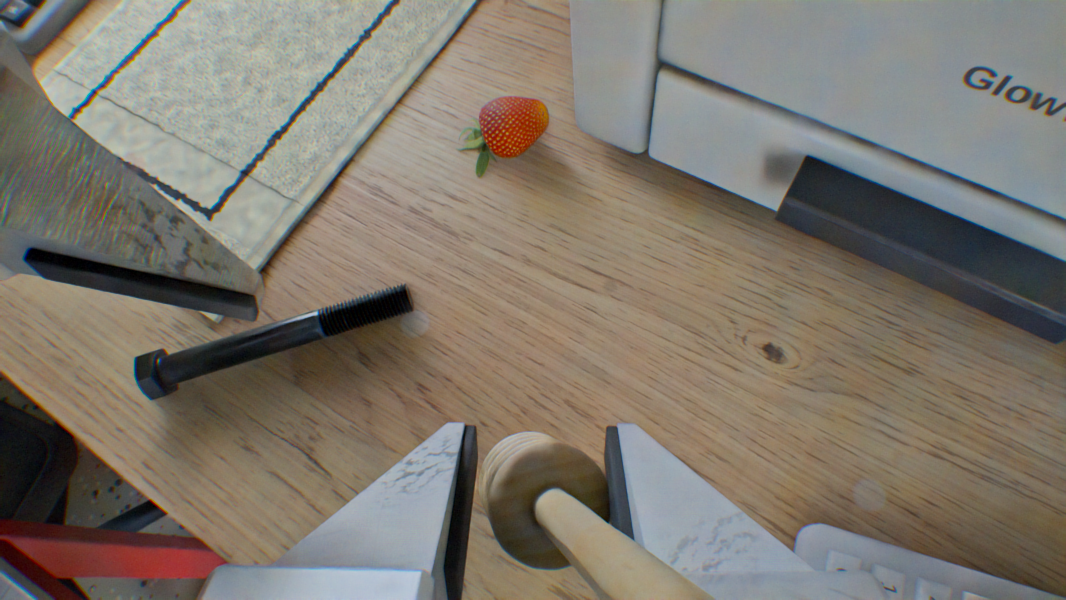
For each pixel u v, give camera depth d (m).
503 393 0.311
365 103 0.387
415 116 0.384
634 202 0.345
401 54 0.400
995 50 0.191
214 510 0.303
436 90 0.391
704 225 0.335
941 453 0.279
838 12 0.210
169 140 0.393
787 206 0.268
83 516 1.056
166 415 0.325
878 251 0.260
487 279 0.336
